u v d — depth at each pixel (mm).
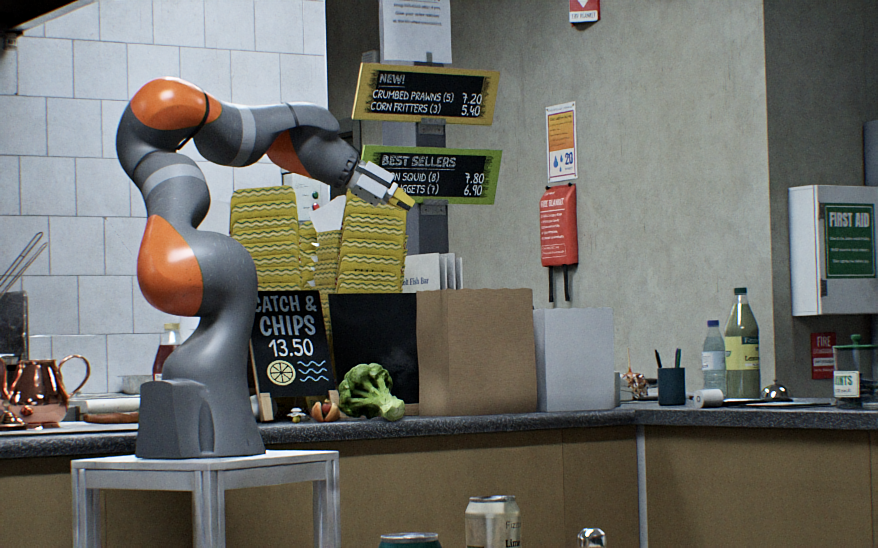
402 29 5479
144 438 3939
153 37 7155
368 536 4592
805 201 6941
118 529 4261
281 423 4631
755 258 7032
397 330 5022
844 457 4406
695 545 4836
